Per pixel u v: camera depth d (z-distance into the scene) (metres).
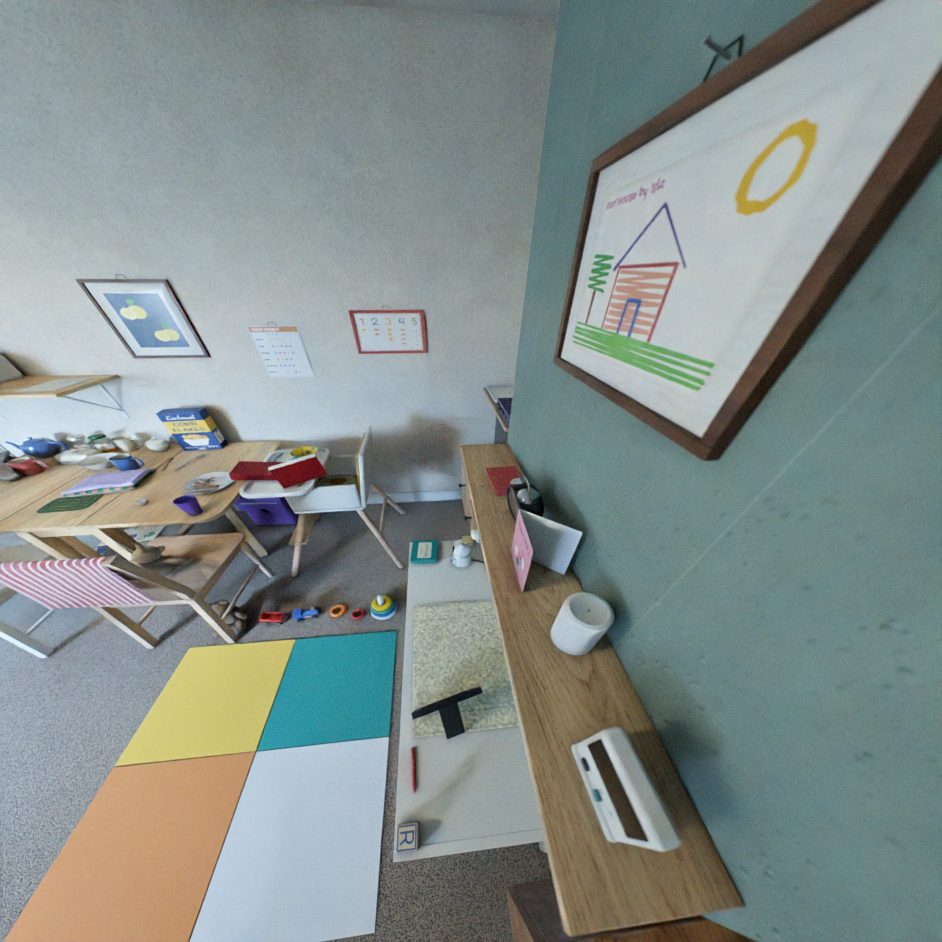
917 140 0.139
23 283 1.321
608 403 0.427
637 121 0.332
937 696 0.155
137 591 1.083
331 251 1.340
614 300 0.382
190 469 1.639
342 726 1.220
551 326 0.603
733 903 0.272
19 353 1.501
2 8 0.893
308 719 1.238
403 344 1.627
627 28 0.336
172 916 0.855
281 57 0.991
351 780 1.089
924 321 0.150
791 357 0.204
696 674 0.308
